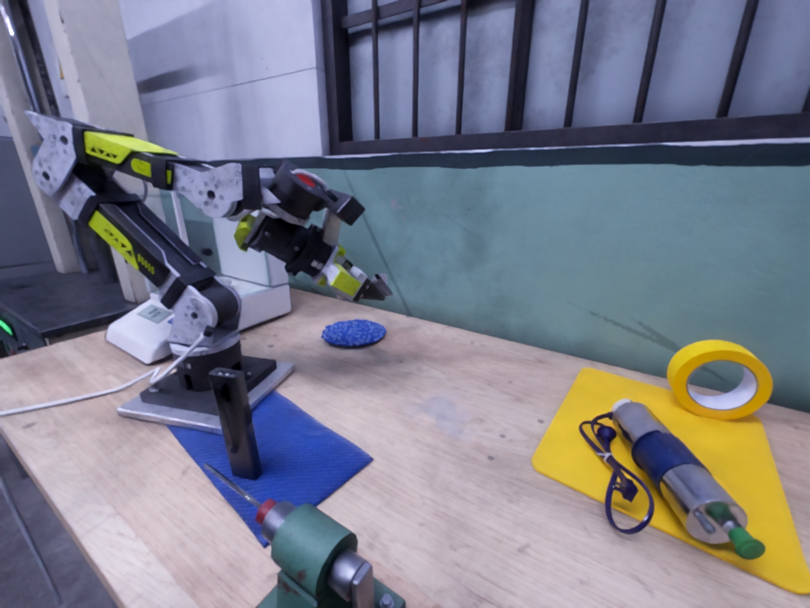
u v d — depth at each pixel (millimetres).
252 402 530
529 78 694
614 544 341
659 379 625
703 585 307
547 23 654
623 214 601
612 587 305
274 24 888
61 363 664
